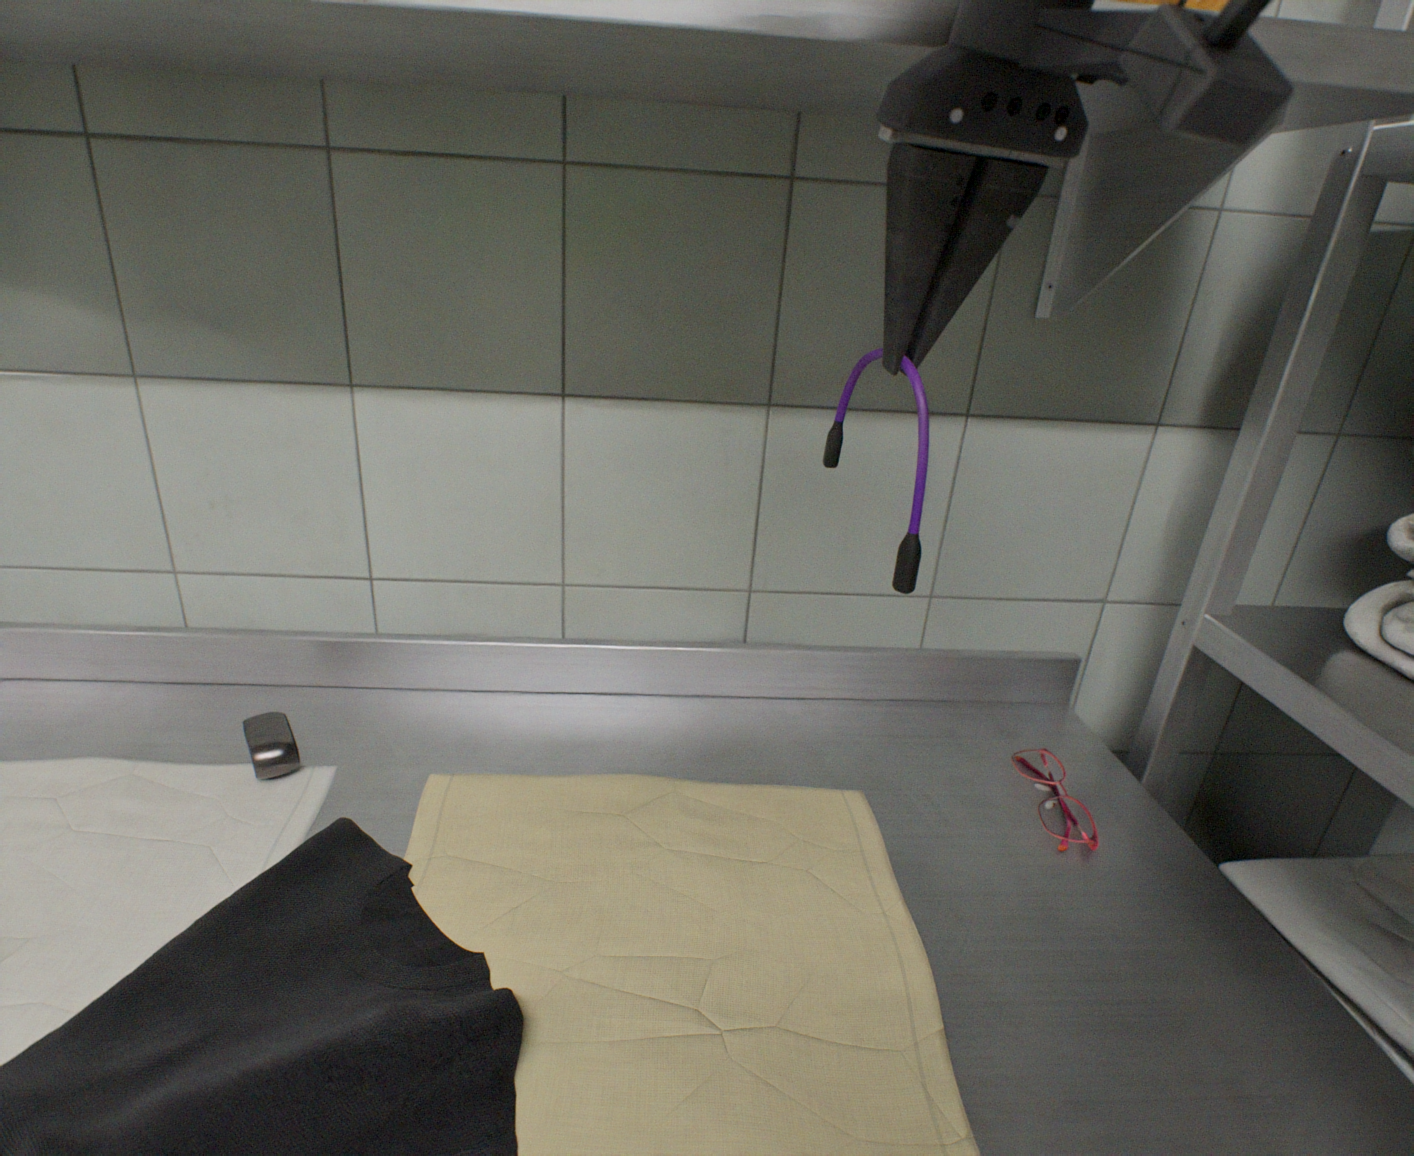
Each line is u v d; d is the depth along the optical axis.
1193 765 1.010
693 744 0.819
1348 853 1.088
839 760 0.808
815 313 0.764
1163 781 0.875
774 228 0.732
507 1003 0.491
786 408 0.800
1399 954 0.731
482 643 0.864
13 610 0.842
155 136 0.675
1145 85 0.296
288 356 0.754
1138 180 0.640
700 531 0.848
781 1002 0.546
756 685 0.902
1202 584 0.792
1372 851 1.085
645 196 0.716
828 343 0.776
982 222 0.425
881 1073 0.503
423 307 0.743
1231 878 0.814
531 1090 0.479
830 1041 0.521
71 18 0.482
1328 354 0.806
